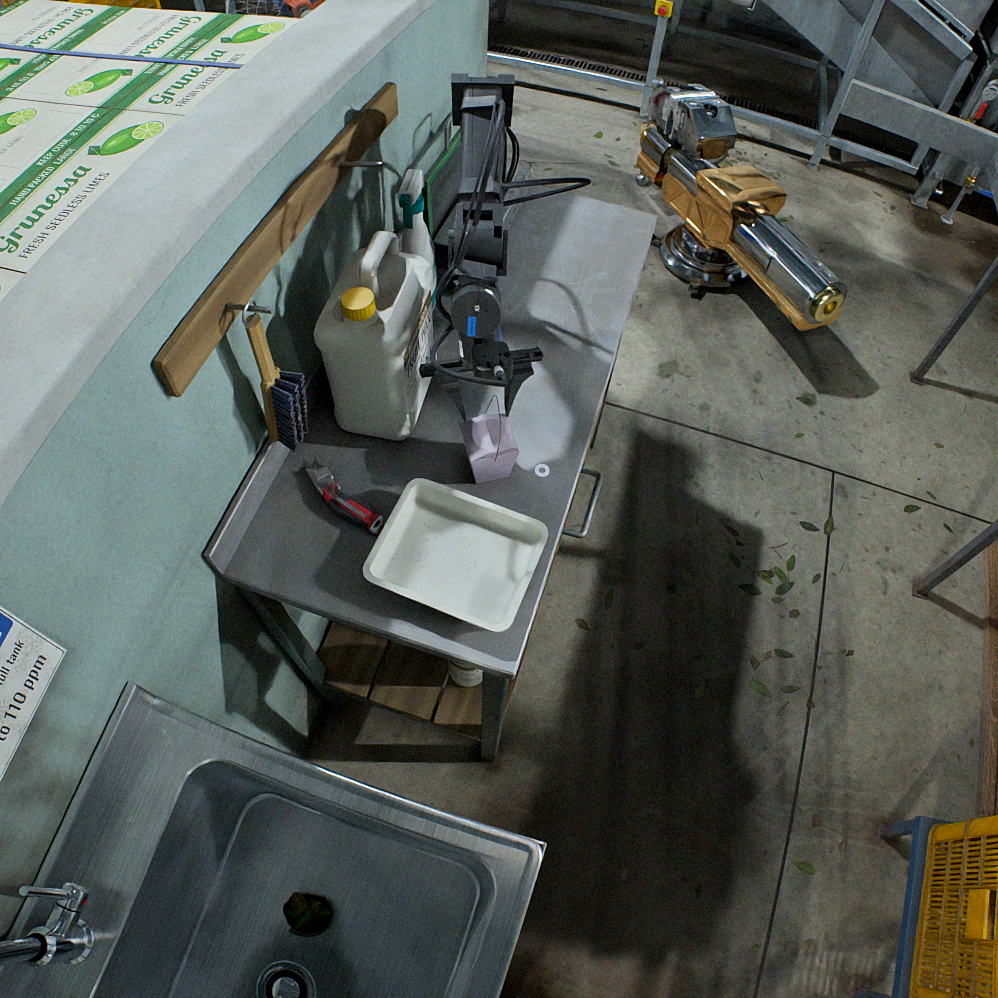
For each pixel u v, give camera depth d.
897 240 2.784
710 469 2.096
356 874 0.936
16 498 0.536
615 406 2.195
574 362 1.174
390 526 0.957
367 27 0.883
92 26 1.204
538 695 1.725
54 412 0.544
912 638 1.849
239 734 0.818
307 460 1.047
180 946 0.835
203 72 1.088
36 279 0.598
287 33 0.871
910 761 1.668
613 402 2.200
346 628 1.514
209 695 1.022
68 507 0.610
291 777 0.798
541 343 1.191
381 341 0.879
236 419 0.895
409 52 1.017
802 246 2.055
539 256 1.305
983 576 1.963
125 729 0.772
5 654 0.557
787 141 3.118
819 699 1.750
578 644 1.798
